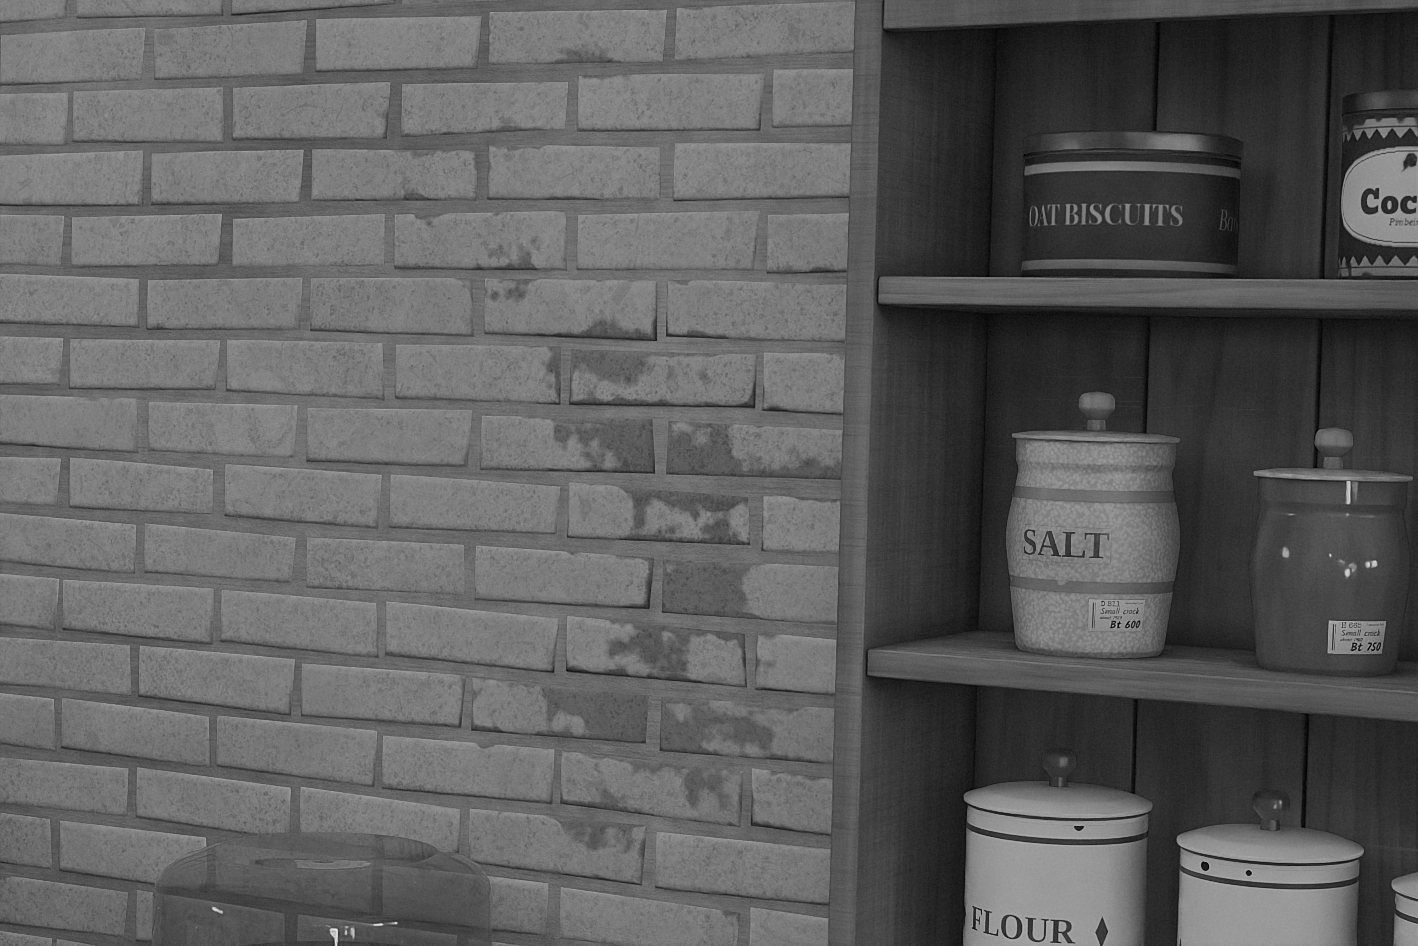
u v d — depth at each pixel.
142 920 2.534
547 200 2.320
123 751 2.542
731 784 2.246
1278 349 2.004
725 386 2.240
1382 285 1.770
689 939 2.267
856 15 1.937
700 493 2.255
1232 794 2.026
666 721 2.272
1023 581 1.943
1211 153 1.892
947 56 2.029
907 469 1.996
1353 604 1.839
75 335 2.564
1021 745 2.103
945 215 2.037
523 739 2.340
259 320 2.461
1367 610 1.841
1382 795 1.974
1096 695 1.868
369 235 2.405
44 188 2.574
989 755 2.116
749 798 2.239
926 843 2.053
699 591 2.256
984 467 2.114
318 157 2.428
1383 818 1.974
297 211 2.442
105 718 2.551
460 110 2.357
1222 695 1.824
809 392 2.203
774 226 2.216
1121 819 1.934
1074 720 2.083
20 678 2.601
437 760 2.379
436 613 2.376
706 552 2.254
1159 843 2.053
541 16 2.318
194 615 2.500
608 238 2.290
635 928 2.291
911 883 2.032
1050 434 1.928
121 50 2.530
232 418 2.478
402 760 2.396
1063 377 2.082
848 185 2.185
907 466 1.996
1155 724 2.053
